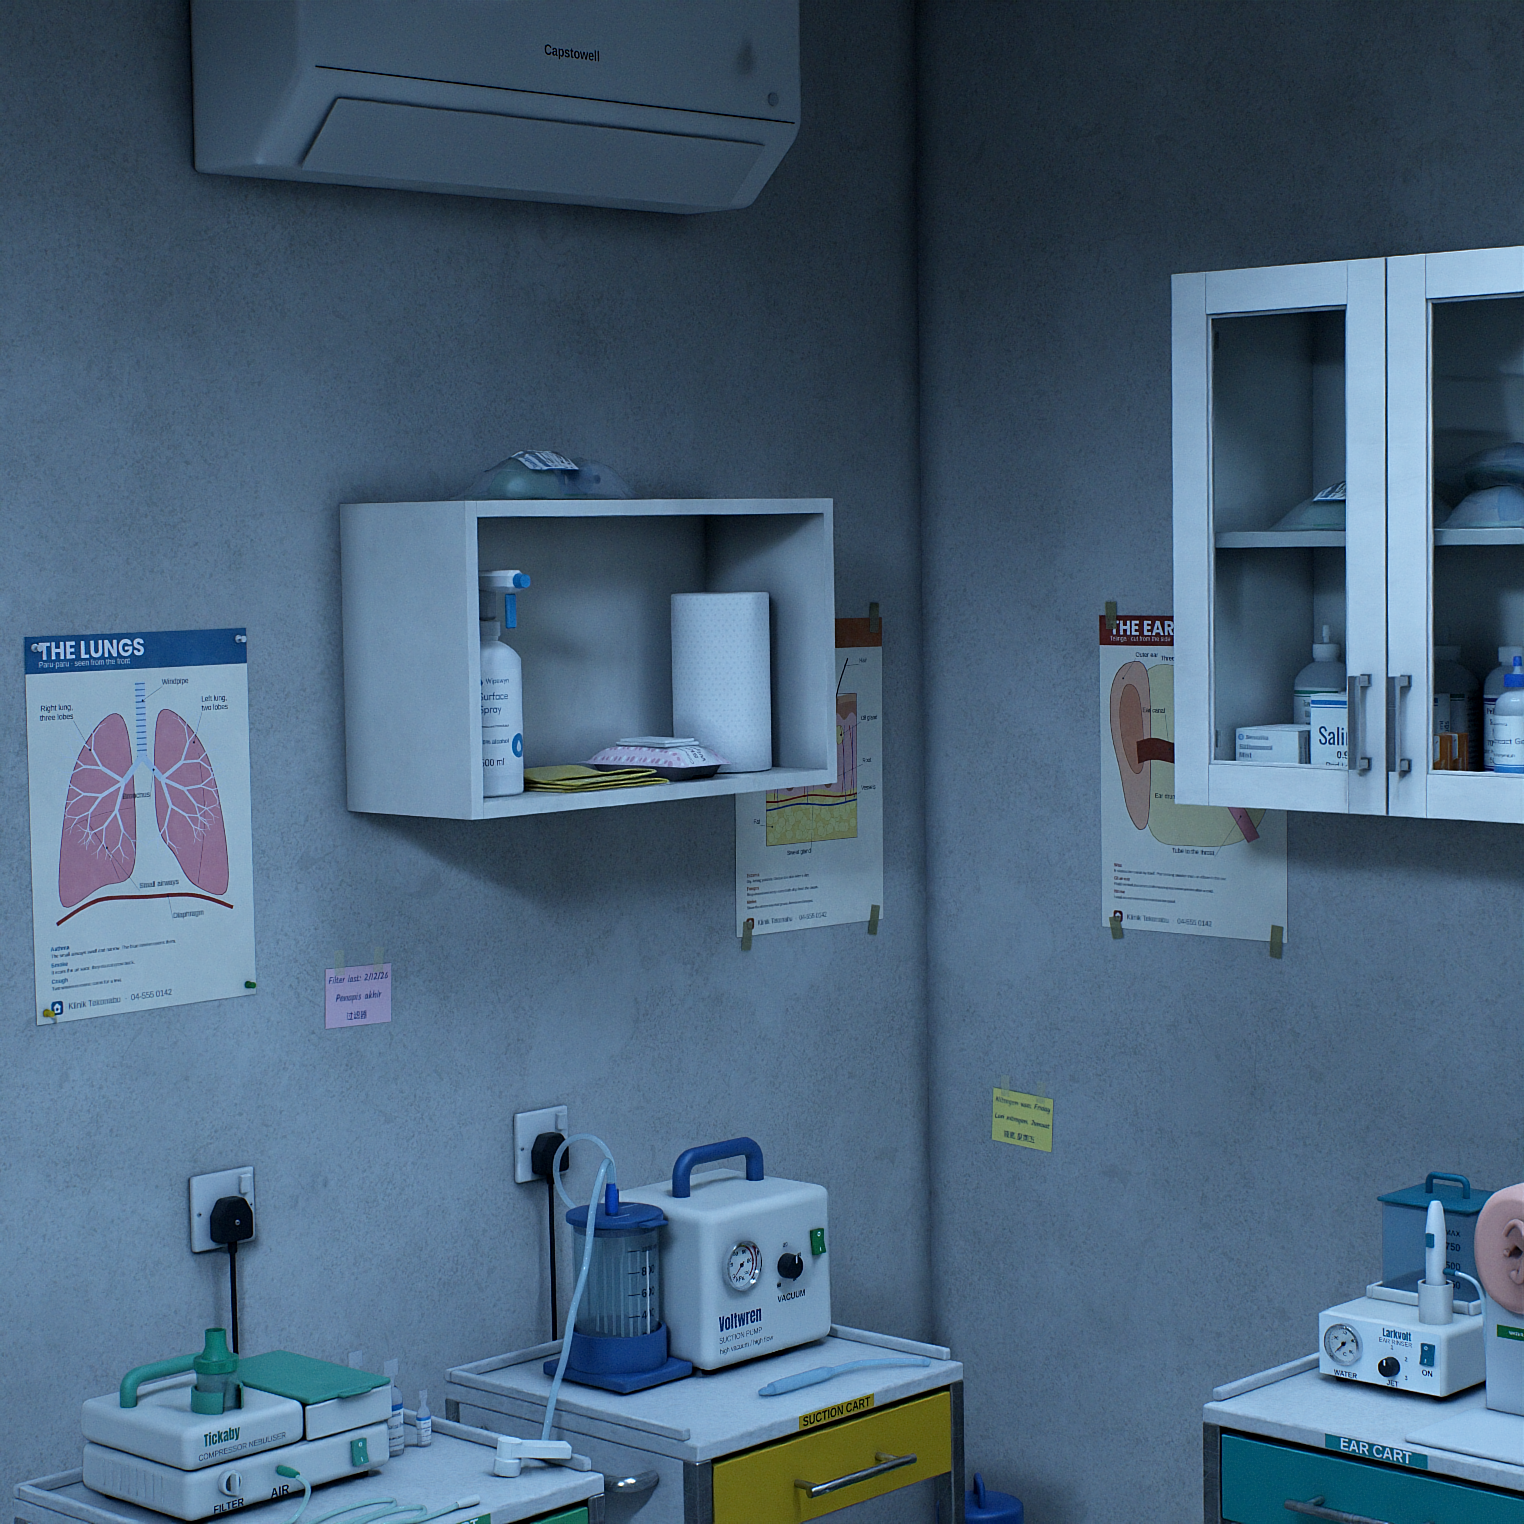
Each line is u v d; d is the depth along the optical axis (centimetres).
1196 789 389.2
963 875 452.8
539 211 399.1
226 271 364.7
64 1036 352.5
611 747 402.6
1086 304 431.9
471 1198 396.8
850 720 444.5
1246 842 419.6
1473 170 390.9
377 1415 344.4
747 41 396.1
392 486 383.5
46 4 346.2
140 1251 360.9
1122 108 425.9
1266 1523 363.3
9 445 344.7
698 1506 355.7
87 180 350.7
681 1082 423.0
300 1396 338.7
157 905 360.8
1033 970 445.3
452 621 365.4
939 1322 461.1
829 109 437.1
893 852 452.3
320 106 352.0
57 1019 351.6
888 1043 453.0
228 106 355.2
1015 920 446.9
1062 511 436.9
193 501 362.5
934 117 447.9
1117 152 426.9
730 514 410.8
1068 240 433.3
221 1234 365.3
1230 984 422.8
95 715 353.8
